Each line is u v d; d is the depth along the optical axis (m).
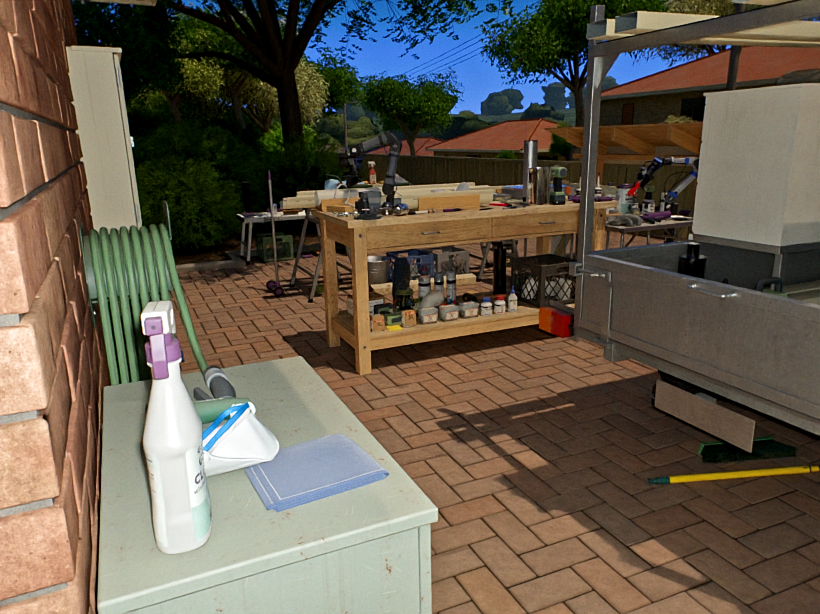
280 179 8.693
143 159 7.657
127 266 1.343
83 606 0.641
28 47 0.891
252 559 0.692
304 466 0.861
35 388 0.552
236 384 1.184
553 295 4.372
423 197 3.652
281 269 6.653
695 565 2.001
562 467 2.588
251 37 10.708
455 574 1.974
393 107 41.628
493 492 2.418
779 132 2.356
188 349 4.146
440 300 3.992
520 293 4.408
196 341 1.319
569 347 4.039
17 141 0.610
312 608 0.745
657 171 8.202
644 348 2.278
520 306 4.180
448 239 3.676
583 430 2.907
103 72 2.086
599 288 2.463
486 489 2.435
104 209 2.176
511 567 1.998
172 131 8.262
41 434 0.564
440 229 3.639
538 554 2.059
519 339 4.225
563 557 2.043
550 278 4.484
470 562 2.023
